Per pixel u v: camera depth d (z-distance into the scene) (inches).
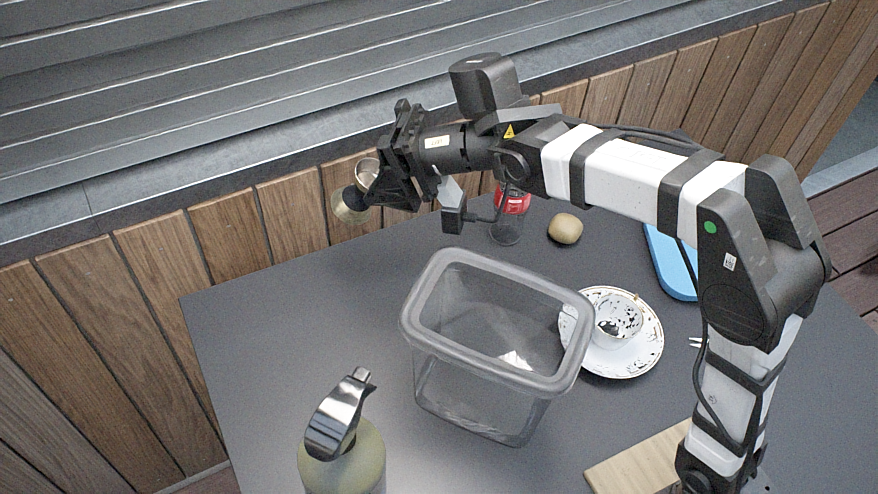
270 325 37.19
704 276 21.64
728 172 21.63
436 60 42.64
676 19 49.54
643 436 34.90
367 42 39.02
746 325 21.29
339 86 40.42
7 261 35.28
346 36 38.02
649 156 23.51
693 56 51.45
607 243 42.11
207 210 39.12
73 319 40.98
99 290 39.68
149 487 60.39
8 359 40.28
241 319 37.29
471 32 42.31
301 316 37.65
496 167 28.05
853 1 56.88
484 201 43.43
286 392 34.99
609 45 47.21
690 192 21.30
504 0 41.68
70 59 31.16
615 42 47.45
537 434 34.58
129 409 50.04
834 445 35.31
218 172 38.06
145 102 35.03
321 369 35.87
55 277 37.36
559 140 25.93
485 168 29.98
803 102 66.64
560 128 27.03
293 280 38.99
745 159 70.01
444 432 34.31
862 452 35.19
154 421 52.85
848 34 60.75
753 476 30.00
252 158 38.84
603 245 42.00
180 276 42.12
